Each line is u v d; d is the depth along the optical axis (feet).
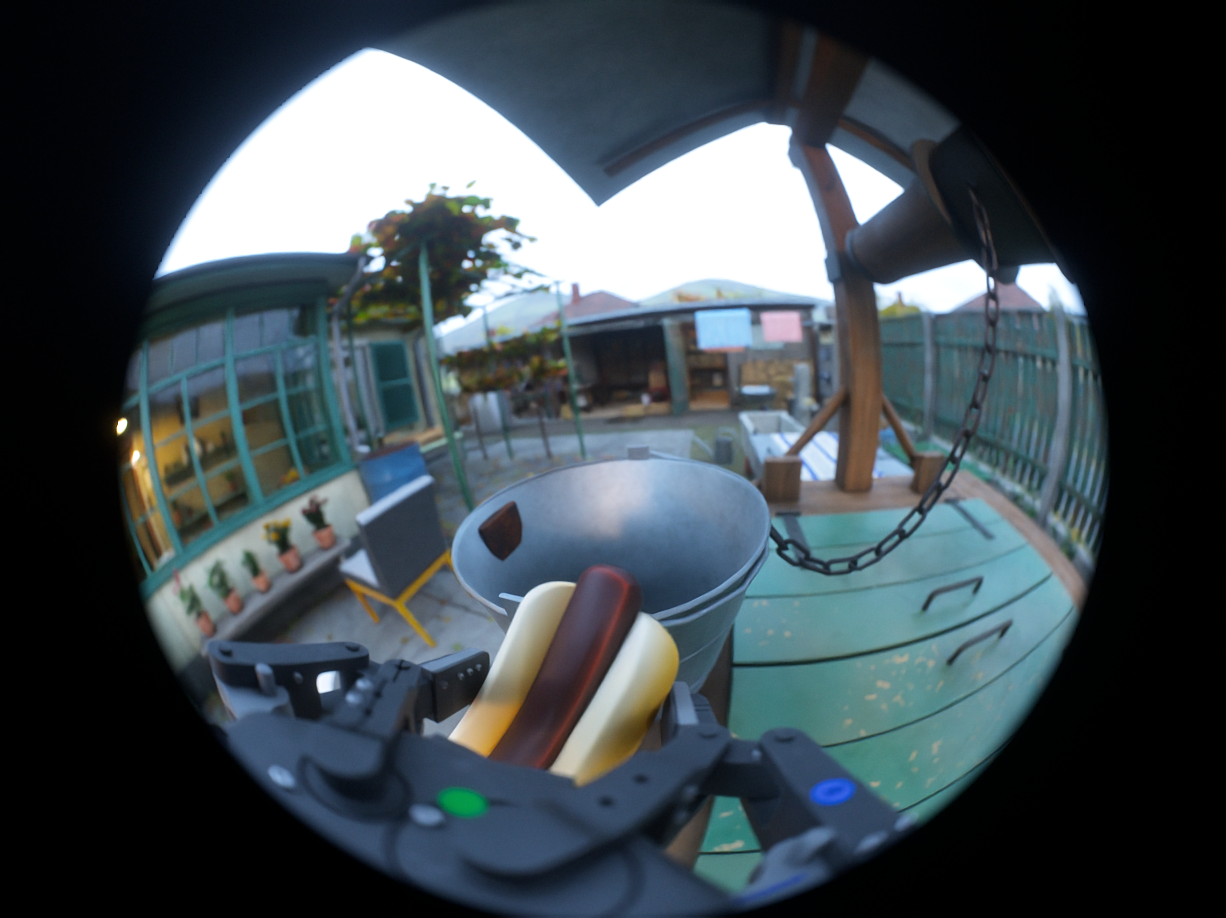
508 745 0.214
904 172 1.020
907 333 7.392
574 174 1.924
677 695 0.246
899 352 8.297
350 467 6.103
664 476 1.241
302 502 4.696
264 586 2.782
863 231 1.073
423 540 4.385
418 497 4.204
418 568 4.212
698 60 0.613
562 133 1.326
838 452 2.411
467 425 30.259
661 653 0.243
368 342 11.854
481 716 0.240
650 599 1.397
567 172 1.856
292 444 4.581
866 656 0.783
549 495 1.241
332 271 4.452
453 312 12.493
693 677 0.713
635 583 0.298
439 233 4.959
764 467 2.387
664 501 1.263
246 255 1.531
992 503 1.265
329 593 4.909
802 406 6.874
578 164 1.800
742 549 0.891
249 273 2.066
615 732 0.204
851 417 2.084
